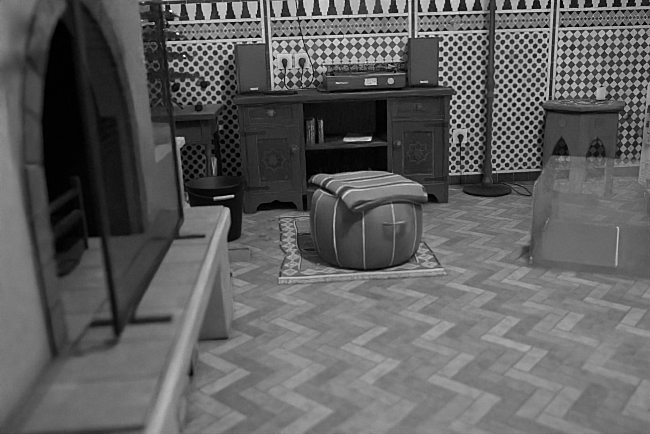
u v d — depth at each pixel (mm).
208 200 2736
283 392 1589
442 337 1851
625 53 3645
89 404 880
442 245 2679
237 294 2231
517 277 2291
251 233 2953
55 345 1016
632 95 3717
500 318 1962
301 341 1860
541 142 3754
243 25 3442
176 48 3448
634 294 2100
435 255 2558
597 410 1459
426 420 1449
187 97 3525
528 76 3639
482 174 3781
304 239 2819
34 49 994
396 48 3539
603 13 3572
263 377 1665
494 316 1977
